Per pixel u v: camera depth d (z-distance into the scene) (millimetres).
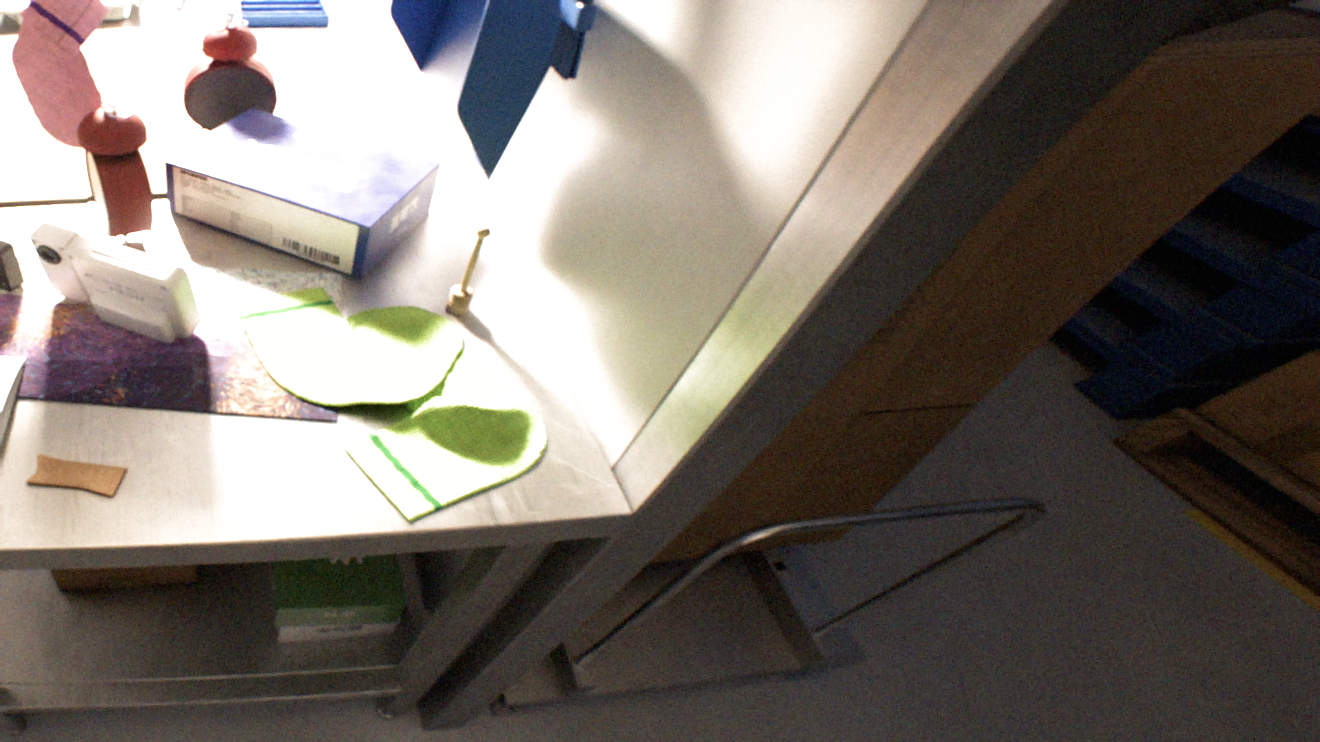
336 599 970
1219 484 1404
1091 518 1370
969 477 1453
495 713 1153
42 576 1154
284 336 707
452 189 894
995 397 1617
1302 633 1196
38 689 1021
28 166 930
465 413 613
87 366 687
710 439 481
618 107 557
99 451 620
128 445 624
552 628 766
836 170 357
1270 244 1394
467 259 796
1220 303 1386
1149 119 635
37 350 702
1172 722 1093
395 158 810
